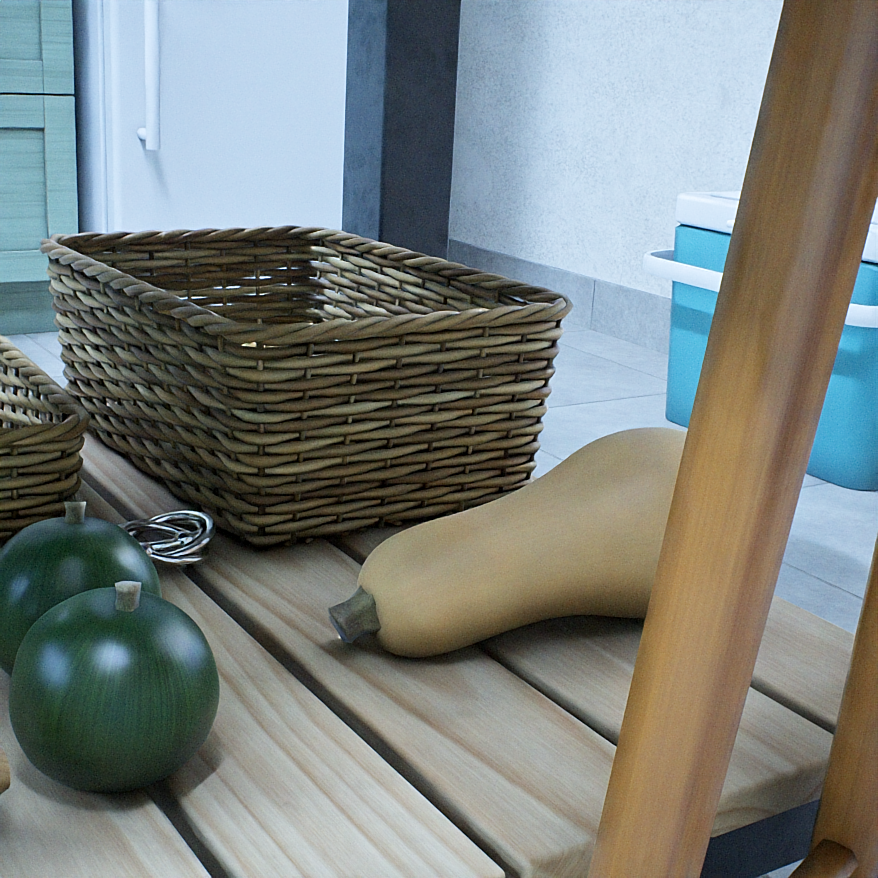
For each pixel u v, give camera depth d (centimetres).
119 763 49.2
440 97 108.8
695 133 224.0
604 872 35.3
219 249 106.3
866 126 29.2
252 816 51.1
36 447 74.1
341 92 226.7
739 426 31.2
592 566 65.3
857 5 28.5
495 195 275.5
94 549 57.7
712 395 31.7
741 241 30.8
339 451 76.7
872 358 159.6
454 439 81.6
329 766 54.9
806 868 52.0
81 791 52.2
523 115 264.2
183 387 79.5
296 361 72.8
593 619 70.4
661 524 65.6
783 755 57.6
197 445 79.7
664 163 231.3
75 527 58.8
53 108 211.1
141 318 82.2
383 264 101.9
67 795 51.8
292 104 222.5
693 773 33.5
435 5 106.3
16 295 222.6
